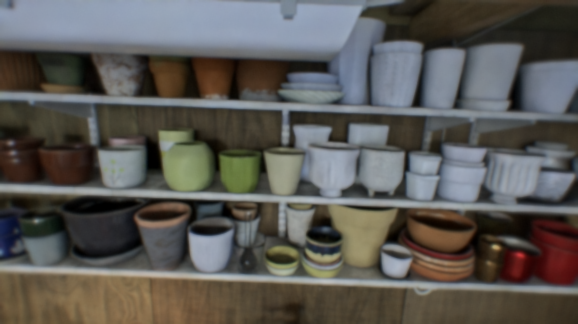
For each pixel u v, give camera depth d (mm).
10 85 811
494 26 674
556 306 1284
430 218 1100
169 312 1315
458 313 1298
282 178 848
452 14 747
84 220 859
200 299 1298
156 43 398
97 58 775
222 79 803
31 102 848
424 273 953
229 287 1283
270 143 1137
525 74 843
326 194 879
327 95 778
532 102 834
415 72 786
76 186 886
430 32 864
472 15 663
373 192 889
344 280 929
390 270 933
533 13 1018
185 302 1302
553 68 776
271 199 871
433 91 807
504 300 1280
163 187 910
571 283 926
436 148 1133
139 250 997
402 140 1128
